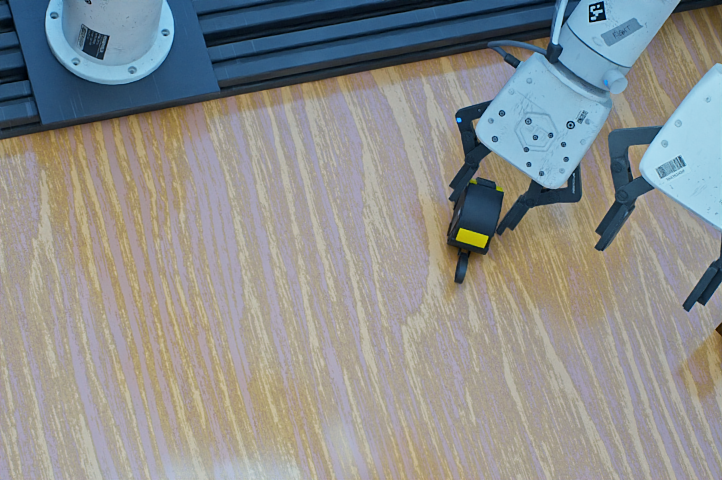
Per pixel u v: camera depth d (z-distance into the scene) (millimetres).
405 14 2039
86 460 1830
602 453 1923
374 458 1880
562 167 1884
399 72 2057
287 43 2001
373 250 1968
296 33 2007
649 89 2102
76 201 1934
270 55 2000
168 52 1964
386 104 2039
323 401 1894
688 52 2130
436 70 2065
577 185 1908
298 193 1980
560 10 1851
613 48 1830
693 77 2118
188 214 1949
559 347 1961
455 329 1949
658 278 2012
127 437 1846
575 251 2008
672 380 1968
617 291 1997
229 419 1870
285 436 1873
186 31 1979
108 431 1845
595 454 1921
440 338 1942
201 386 1879
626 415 1944
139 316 1897
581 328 1974
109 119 1976
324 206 1979
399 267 1966
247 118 2004
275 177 1982
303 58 1997
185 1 1993
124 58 1928
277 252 1949
